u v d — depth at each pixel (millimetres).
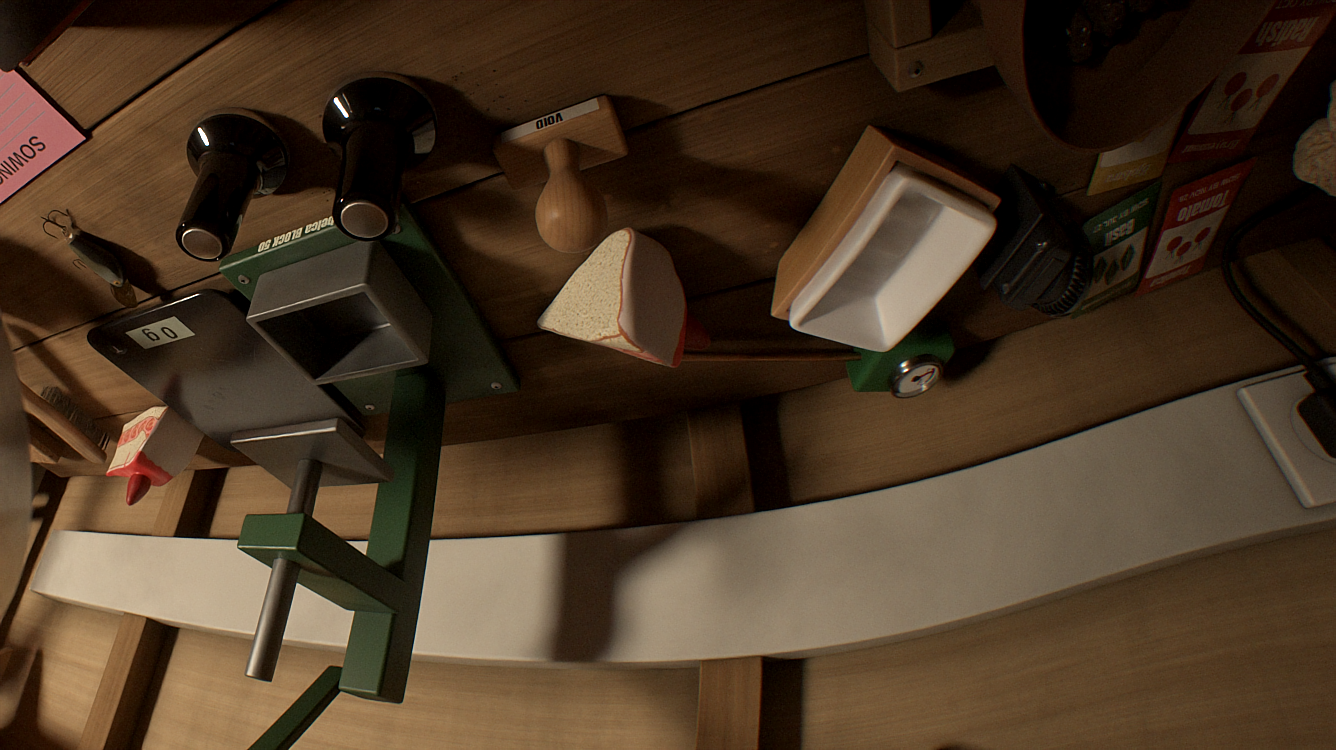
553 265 336
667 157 254
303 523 285
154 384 564
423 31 252
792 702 255
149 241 430
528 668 408
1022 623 139
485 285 367
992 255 163
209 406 568
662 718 316
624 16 212
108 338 520
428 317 379
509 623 404
